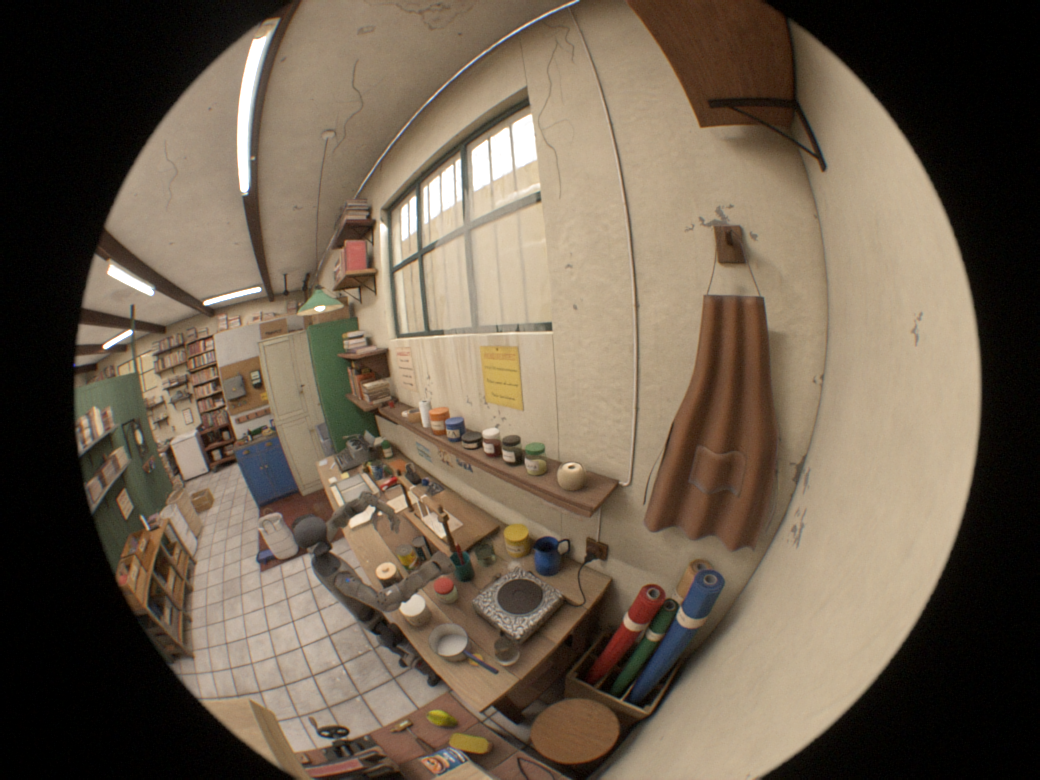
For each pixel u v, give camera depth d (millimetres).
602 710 481
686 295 534
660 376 627
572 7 280
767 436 425
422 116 959
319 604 1325
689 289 525
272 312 4037
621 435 741
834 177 139
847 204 136
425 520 1239
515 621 679
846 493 182
